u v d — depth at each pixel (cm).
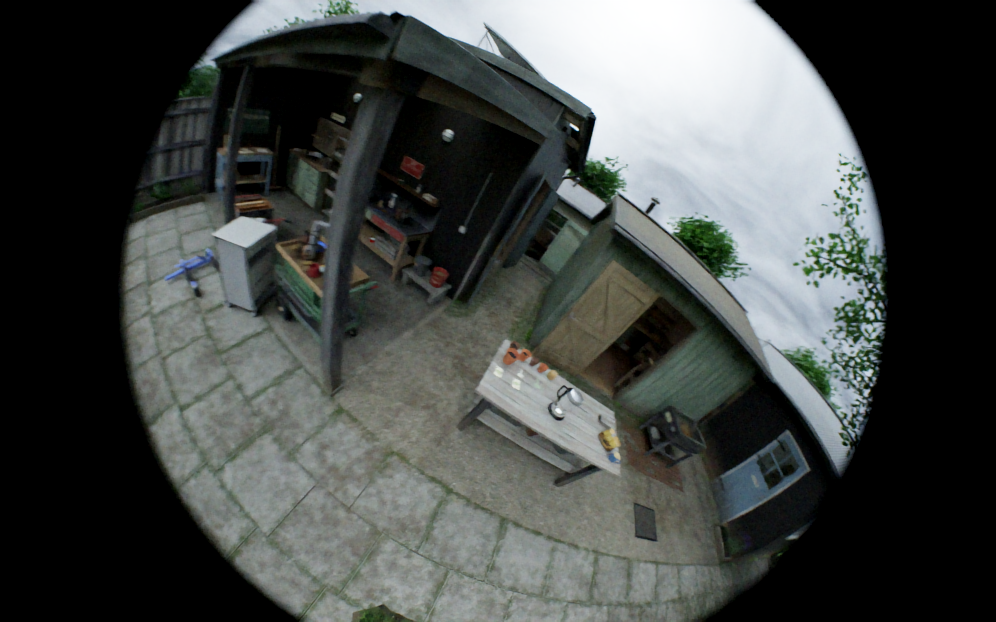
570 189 771.8
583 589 108.7
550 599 96.9
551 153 314.7
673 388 338.8
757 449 254.2
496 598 90.2
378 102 63.0
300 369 162.3
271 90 199.3
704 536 183.4
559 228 1161.6
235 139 112.1
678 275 257.3
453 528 130.5
